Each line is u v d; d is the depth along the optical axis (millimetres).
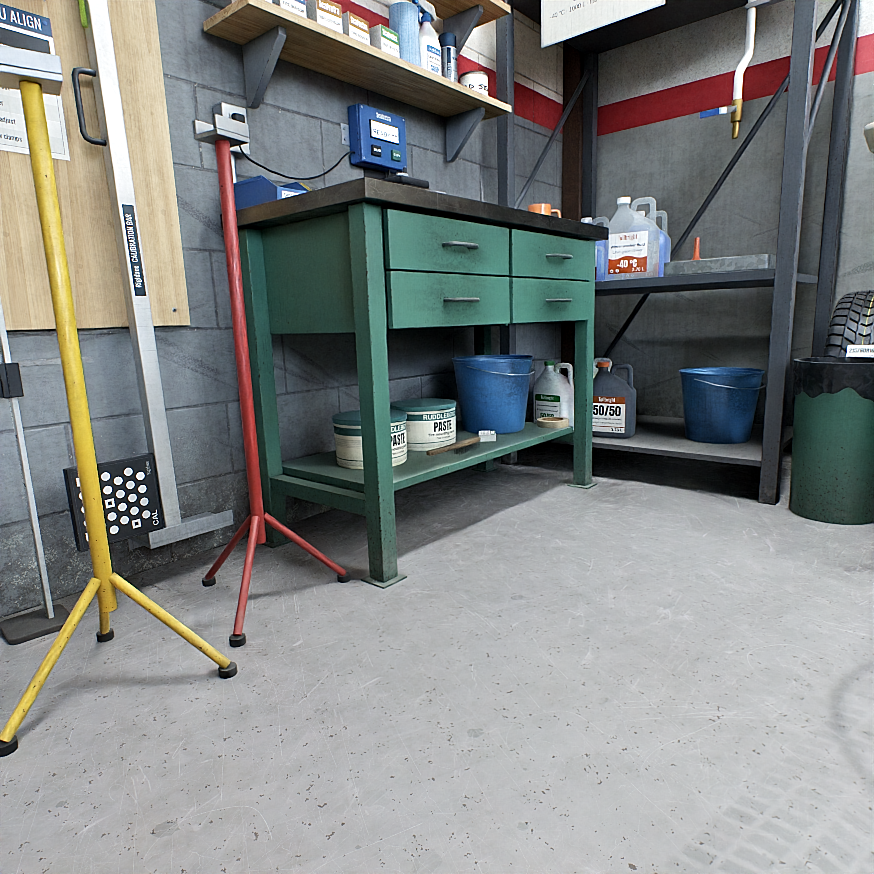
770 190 2518
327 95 1852
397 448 1671
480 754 869
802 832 722
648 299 2918
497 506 2012
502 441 1958
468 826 747
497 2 2071
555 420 2242
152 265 1489
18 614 1352
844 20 2051
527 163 2695
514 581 1436
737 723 917
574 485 2212
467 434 2097
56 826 768
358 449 1636
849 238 2374
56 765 876
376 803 787
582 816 756
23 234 1281
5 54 844
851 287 2396
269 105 1707
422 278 1416
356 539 1749
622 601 1318
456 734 913
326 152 1870
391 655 1135
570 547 1635
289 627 1253
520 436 2030
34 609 1374
